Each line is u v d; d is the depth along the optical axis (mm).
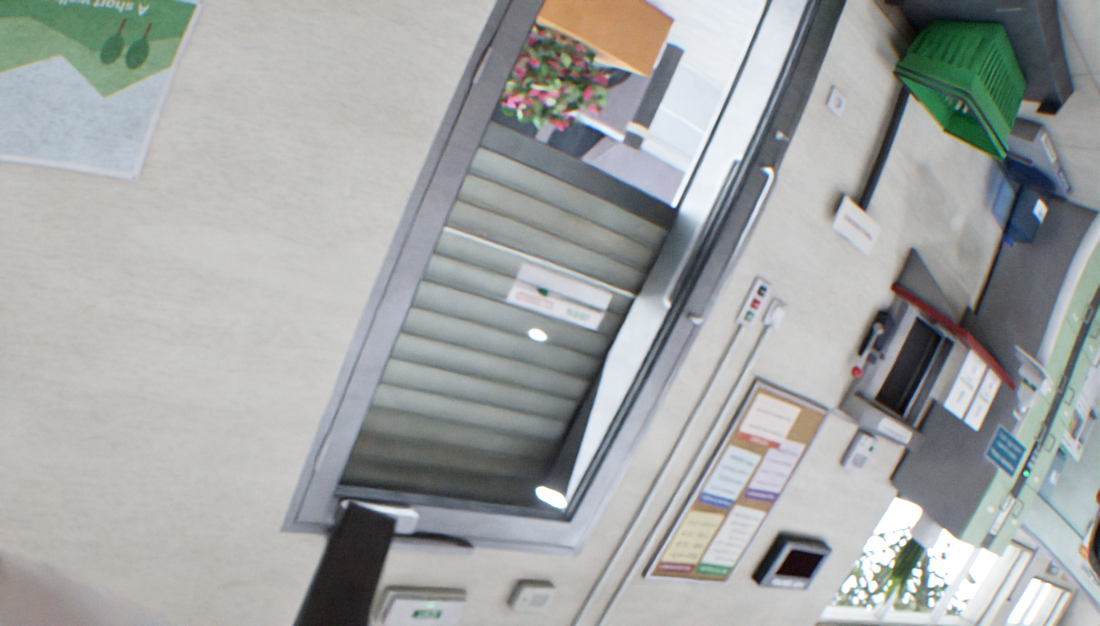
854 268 2409
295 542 2219
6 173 1347
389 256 1801
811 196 2139
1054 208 2344
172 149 1456
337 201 1667
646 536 2828
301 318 1816
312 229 1688
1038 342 2581
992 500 2991
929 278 2412
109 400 1750
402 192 1709
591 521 2658
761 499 2964
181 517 2021
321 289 1789
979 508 2965
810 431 2838
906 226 2374
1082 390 2976
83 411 1739
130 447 1844
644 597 3054
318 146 1569
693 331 2312
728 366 2465
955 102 1886
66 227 1471
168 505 1984
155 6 1232
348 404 2014
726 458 2725
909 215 2344
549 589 2731
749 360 2477
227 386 1850
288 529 2182
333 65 1459
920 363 2934
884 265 2457
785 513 3120
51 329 1593
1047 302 2490
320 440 2047
